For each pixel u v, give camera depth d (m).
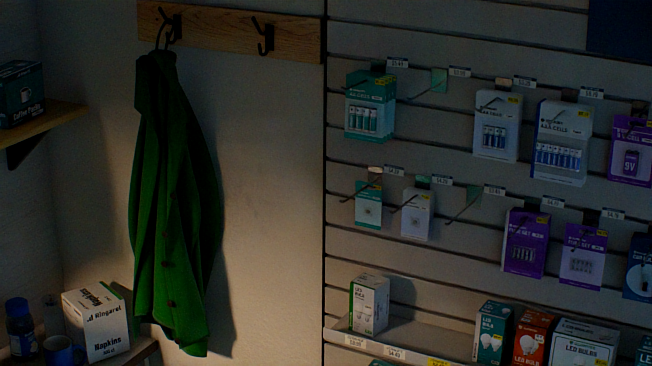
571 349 1.758
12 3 2.230
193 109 2.172
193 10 2.054
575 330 1.772
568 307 1.854
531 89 1.741
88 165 2.405
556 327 1.785
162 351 2.507
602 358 1.730
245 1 2.004
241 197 2.190
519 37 1.718
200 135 2.147
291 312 2.234
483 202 1.870
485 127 1.767
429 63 1.826
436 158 1.889
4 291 2.395
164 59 2.028
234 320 2.334
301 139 2.054
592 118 1.682
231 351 2.377
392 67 1.868
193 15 2.058
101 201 2.426
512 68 1.746
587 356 1.745
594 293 1.815
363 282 1.962
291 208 2.130
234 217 2.220
